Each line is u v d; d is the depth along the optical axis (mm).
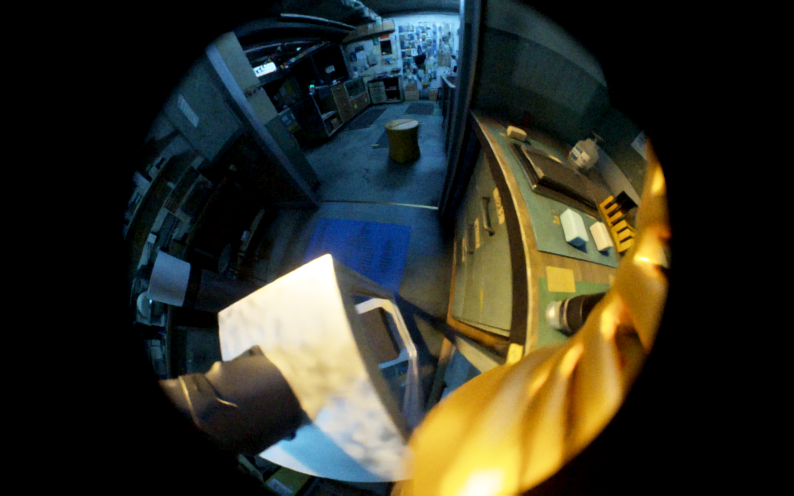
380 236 1050
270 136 628
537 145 223
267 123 603
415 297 848
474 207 519
